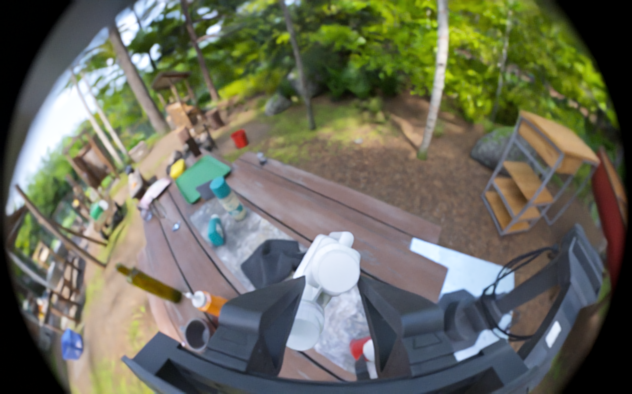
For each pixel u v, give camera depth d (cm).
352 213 103.8
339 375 31.7
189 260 61.8
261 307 6.7
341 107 320.9
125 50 252.0
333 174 193.2
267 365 5.9
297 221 66.8
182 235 71.7
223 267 58.1
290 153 236.0
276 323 9.2
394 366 5.1
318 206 69.9
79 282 132.4
